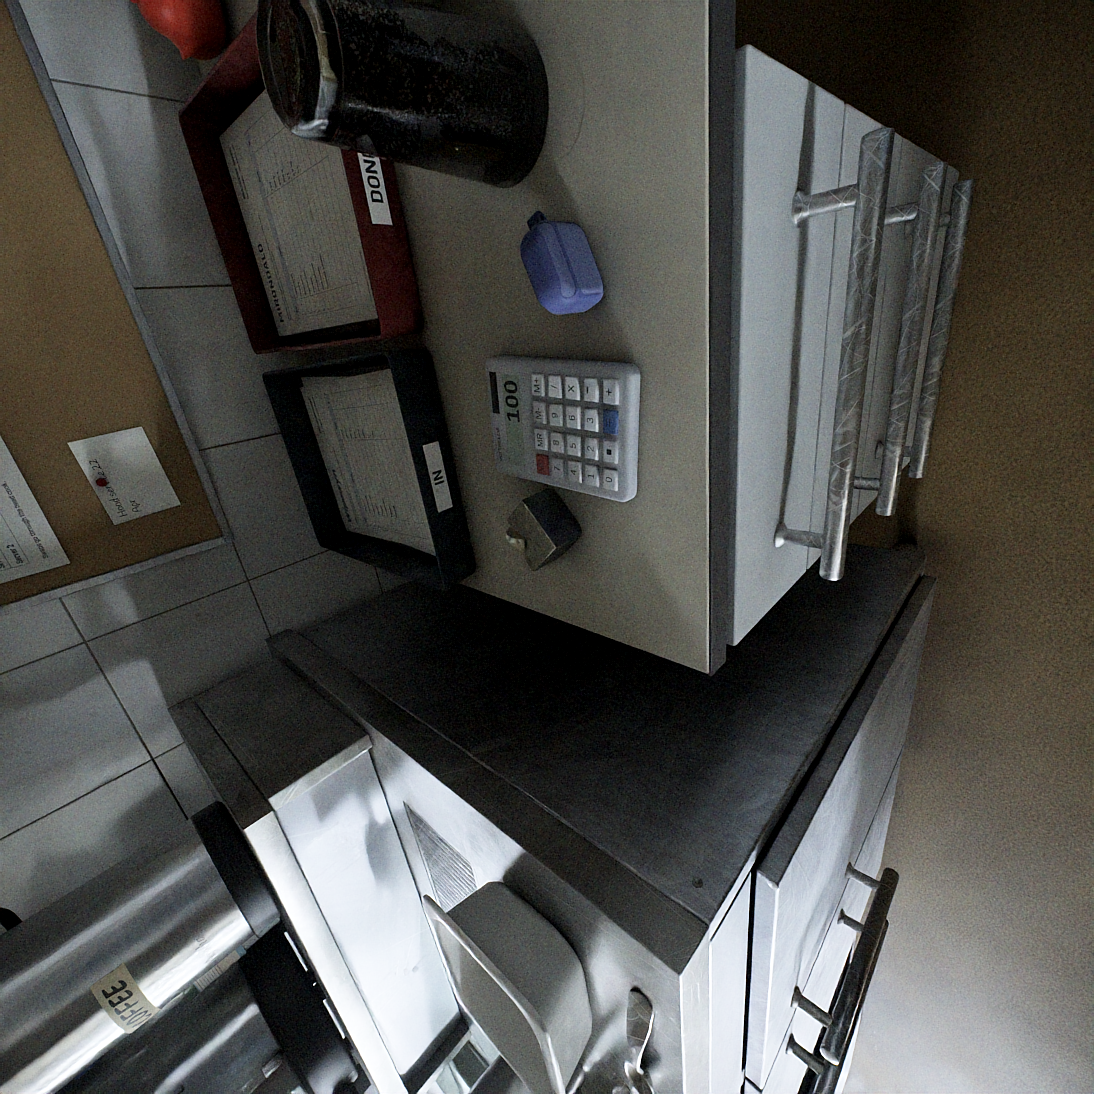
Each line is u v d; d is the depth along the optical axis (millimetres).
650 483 389
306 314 610
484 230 406
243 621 801
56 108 549
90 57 573
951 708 1019
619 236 333
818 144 359
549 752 530
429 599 886
